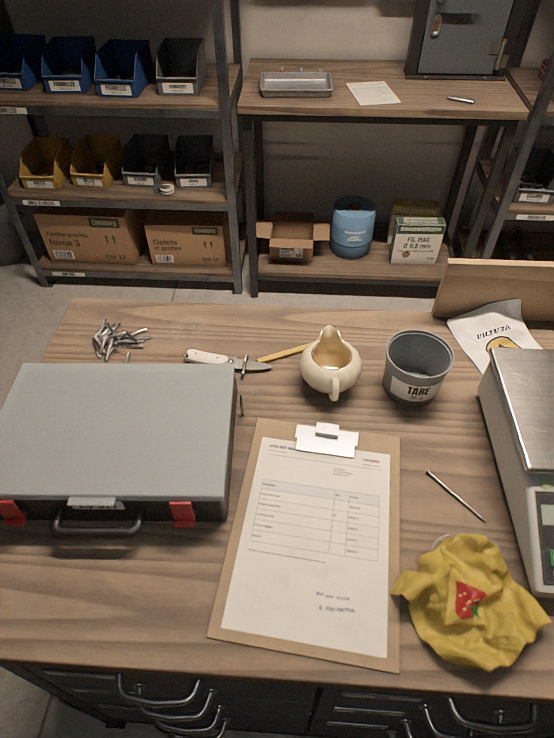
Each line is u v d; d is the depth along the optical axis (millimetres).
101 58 1852
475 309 965
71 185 2177
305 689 770
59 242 2352
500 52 1830
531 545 628
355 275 2301
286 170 2437
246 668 585
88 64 1896
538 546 623
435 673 580
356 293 2451
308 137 2312
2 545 684
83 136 2375
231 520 706
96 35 2058
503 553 673
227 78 1735
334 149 2346
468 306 961
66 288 2488
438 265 2348
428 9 1770
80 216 2238
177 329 967
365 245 2342
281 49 2053
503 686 571
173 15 1989
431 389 801
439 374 849
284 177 2464
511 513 687
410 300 2414
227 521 706
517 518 668
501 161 1863
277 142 2338
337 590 639
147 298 2434
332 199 2535
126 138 2369
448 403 843
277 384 873
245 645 601
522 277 903
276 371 893
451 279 916
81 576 656
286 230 2421
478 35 1811
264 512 710
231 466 758
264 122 2274
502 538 687
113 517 695
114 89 1830
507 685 572
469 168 2372
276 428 807
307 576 651
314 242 2478
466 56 1862
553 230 2586
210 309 1005
